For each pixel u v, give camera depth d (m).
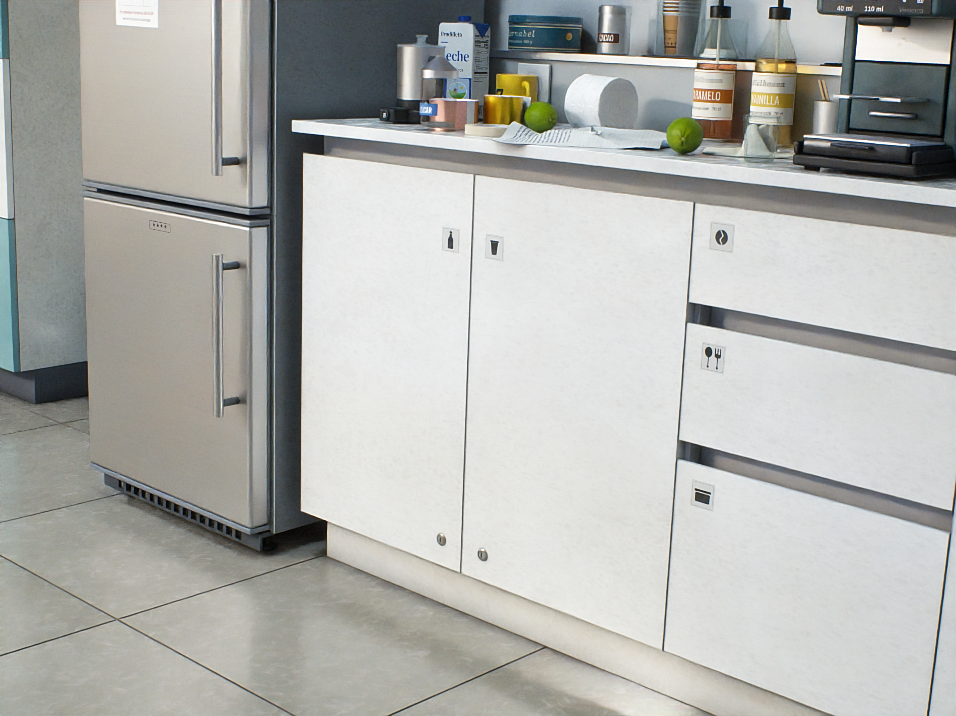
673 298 2.144
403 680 2.343
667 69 2.612
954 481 1.870
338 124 2.589
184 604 2.616
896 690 1.974
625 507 2.266
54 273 3.906
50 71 3.785
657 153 2.189
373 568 2.788
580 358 2.287
